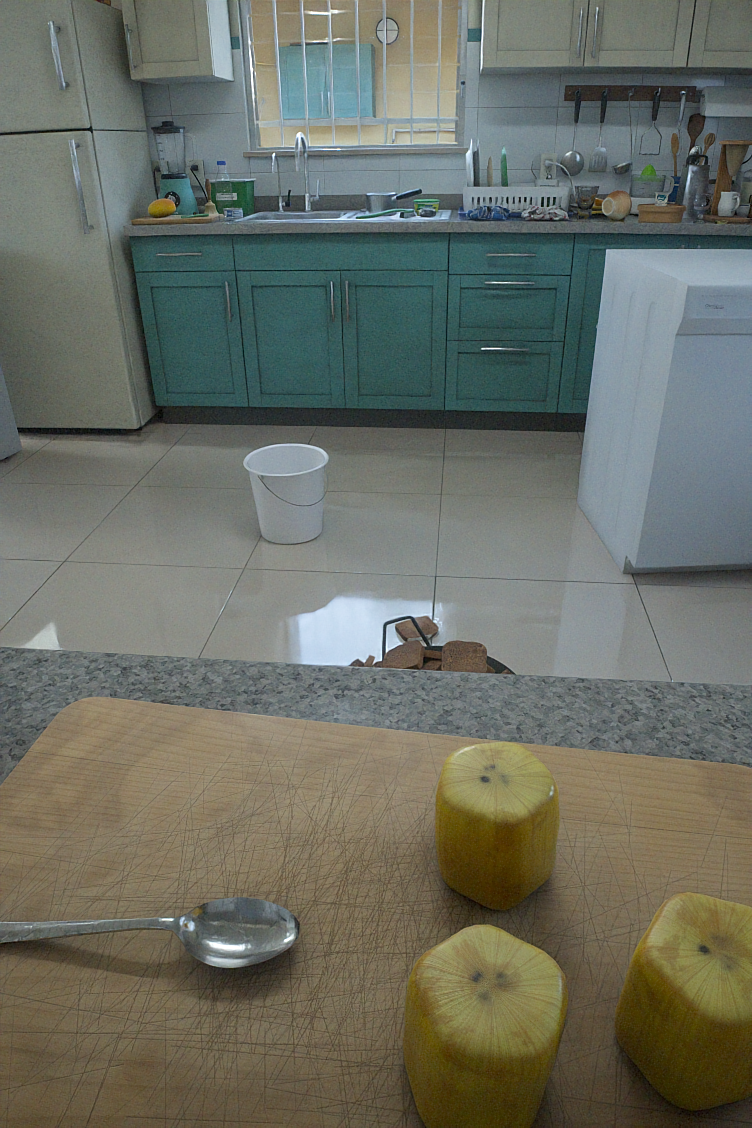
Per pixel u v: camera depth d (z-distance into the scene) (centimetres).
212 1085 22.0
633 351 209.9
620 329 219.3
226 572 230.4
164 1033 23.4
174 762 34.1
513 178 331.4
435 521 259.0
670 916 21.7
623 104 312.1
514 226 285.7
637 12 270.4
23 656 44.3
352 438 332.2
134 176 319.1
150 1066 22.5
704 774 32.9
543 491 279.7
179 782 33.0
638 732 37.9
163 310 320.8
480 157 328.5
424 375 324.0
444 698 40.5
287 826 30.8
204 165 341.4
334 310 312.9
